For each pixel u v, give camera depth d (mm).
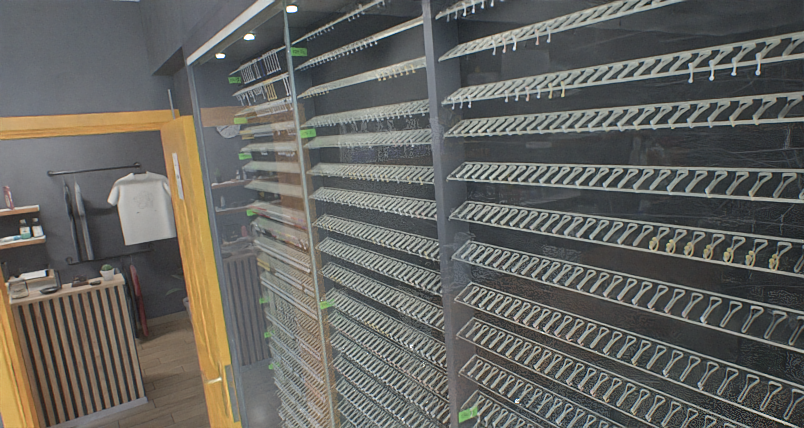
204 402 3844
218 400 2196
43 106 2144
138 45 2310
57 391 3535
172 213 5404
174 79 2386
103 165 5159
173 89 2412
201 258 1883
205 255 1814
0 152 4695
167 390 4077
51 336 3477
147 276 5509
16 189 4791
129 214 5166
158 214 5327
